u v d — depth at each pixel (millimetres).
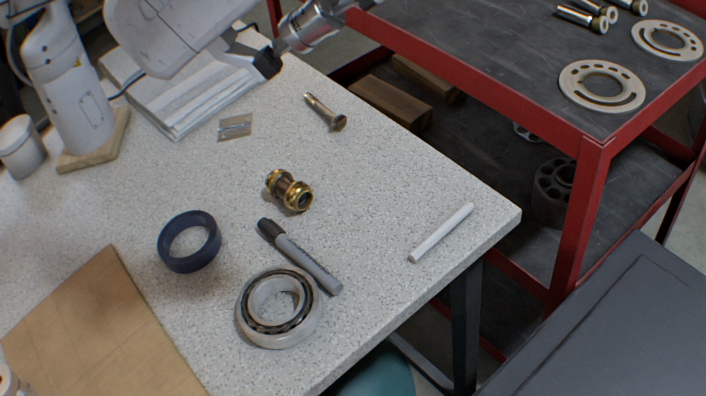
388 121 748
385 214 654
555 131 694
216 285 588
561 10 879
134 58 291
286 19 312
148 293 576
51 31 522
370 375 904
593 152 664
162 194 662
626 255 754
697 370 645
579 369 643
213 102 747
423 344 1447
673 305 697
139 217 639
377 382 905
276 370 535
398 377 957
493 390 637
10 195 658
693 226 1714
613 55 837
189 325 557
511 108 725
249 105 765
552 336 680
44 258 595
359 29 851
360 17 828
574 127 666
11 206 645
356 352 557
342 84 1305
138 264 598
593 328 674
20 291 563
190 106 734
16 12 466
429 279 605
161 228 630
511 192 1119
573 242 804
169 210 647
